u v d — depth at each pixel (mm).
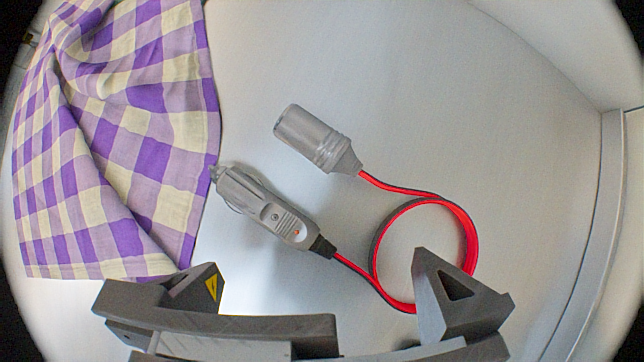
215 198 167
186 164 165
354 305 170
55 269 148
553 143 190
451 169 180
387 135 177
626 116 170
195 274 101
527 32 191
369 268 165
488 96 186
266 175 170
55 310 144
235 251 166
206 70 168
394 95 179
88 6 158
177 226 162
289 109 148
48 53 135
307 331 62
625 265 133
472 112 184
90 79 132
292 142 152
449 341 61
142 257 149
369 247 173
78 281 152
